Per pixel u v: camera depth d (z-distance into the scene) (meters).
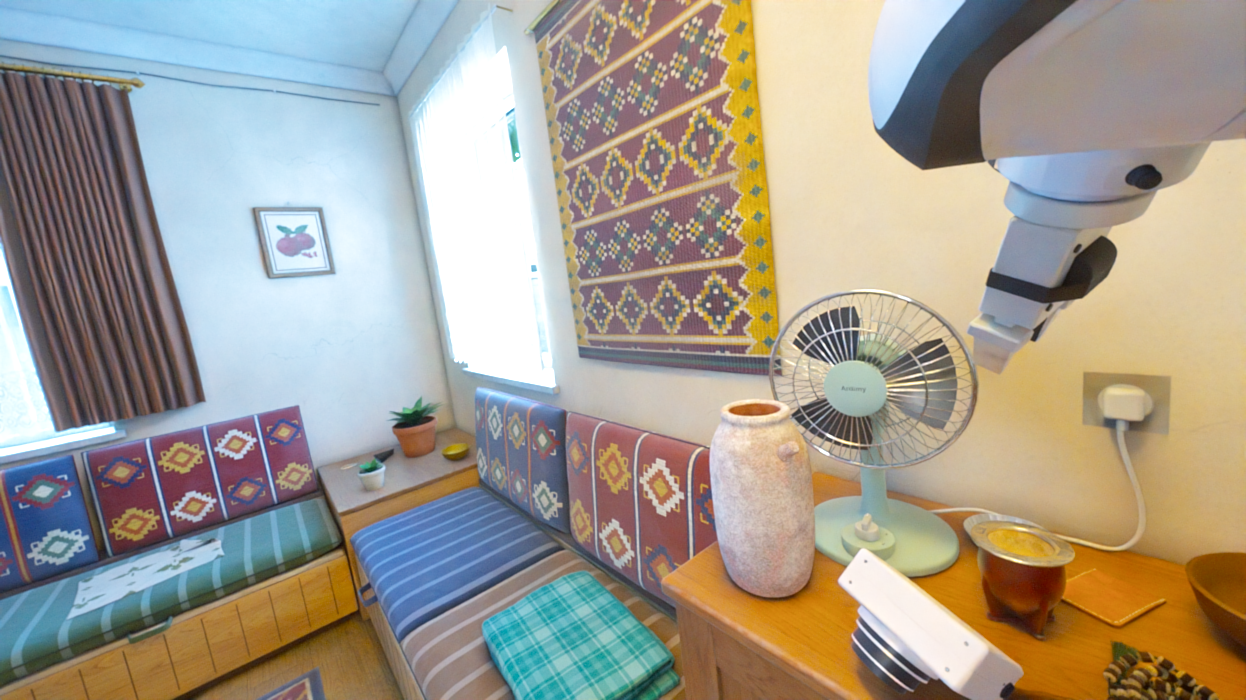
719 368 1.117
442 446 2.489
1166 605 0.530
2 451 1.805
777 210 0.938
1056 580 0.490
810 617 0.577
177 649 1.551
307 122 2.326
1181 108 0.159
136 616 1.485
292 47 2.143
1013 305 0.325
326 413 2.415
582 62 1.300
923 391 0.611
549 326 1.736
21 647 1.354
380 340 2.569
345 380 2.466
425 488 2.033
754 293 1.003
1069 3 0.113
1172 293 0.560
